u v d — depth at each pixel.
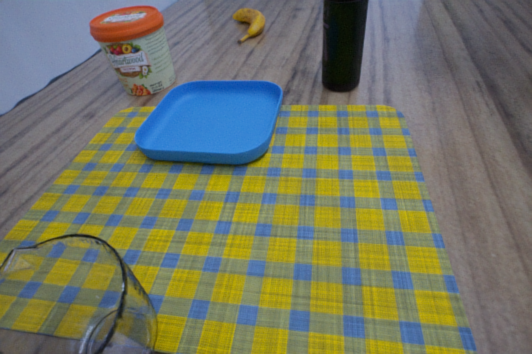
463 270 0.238
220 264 0.261
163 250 0.276
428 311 0.217
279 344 0.211
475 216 0.273
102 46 0.447
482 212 0.275
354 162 0.336
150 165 0.366
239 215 0.297
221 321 0.226
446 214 0.278
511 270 0.234
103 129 0.436
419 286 0.231
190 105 0.457
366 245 0.260
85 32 0.651
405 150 0.342
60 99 0.525
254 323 0.223
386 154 0.341
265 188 0.320
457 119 0.378
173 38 0.695
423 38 0.565
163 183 0.341
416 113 0.395
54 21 0.574
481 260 0.243
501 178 0.302
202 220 0.297
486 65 0.470
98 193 0.339
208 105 0.452
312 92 0.458
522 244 0.249
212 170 0.349
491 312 0.214
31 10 0.535
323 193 0.308
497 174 0.306
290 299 0.233
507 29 0.559
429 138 0.357
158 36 0.460
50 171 0.380
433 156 0.334
